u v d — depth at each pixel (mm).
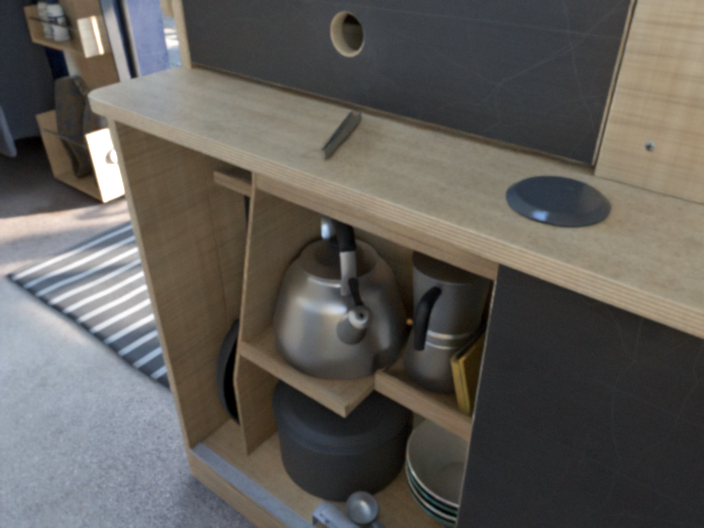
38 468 919
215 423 892
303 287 684
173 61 2825
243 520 846
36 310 1245
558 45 394
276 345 744
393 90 491
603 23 372
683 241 346
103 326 1190
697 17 341
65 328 1196
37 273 1345
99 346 1152
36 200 1653
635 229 358
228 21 574
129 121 537
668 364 337
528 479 451
